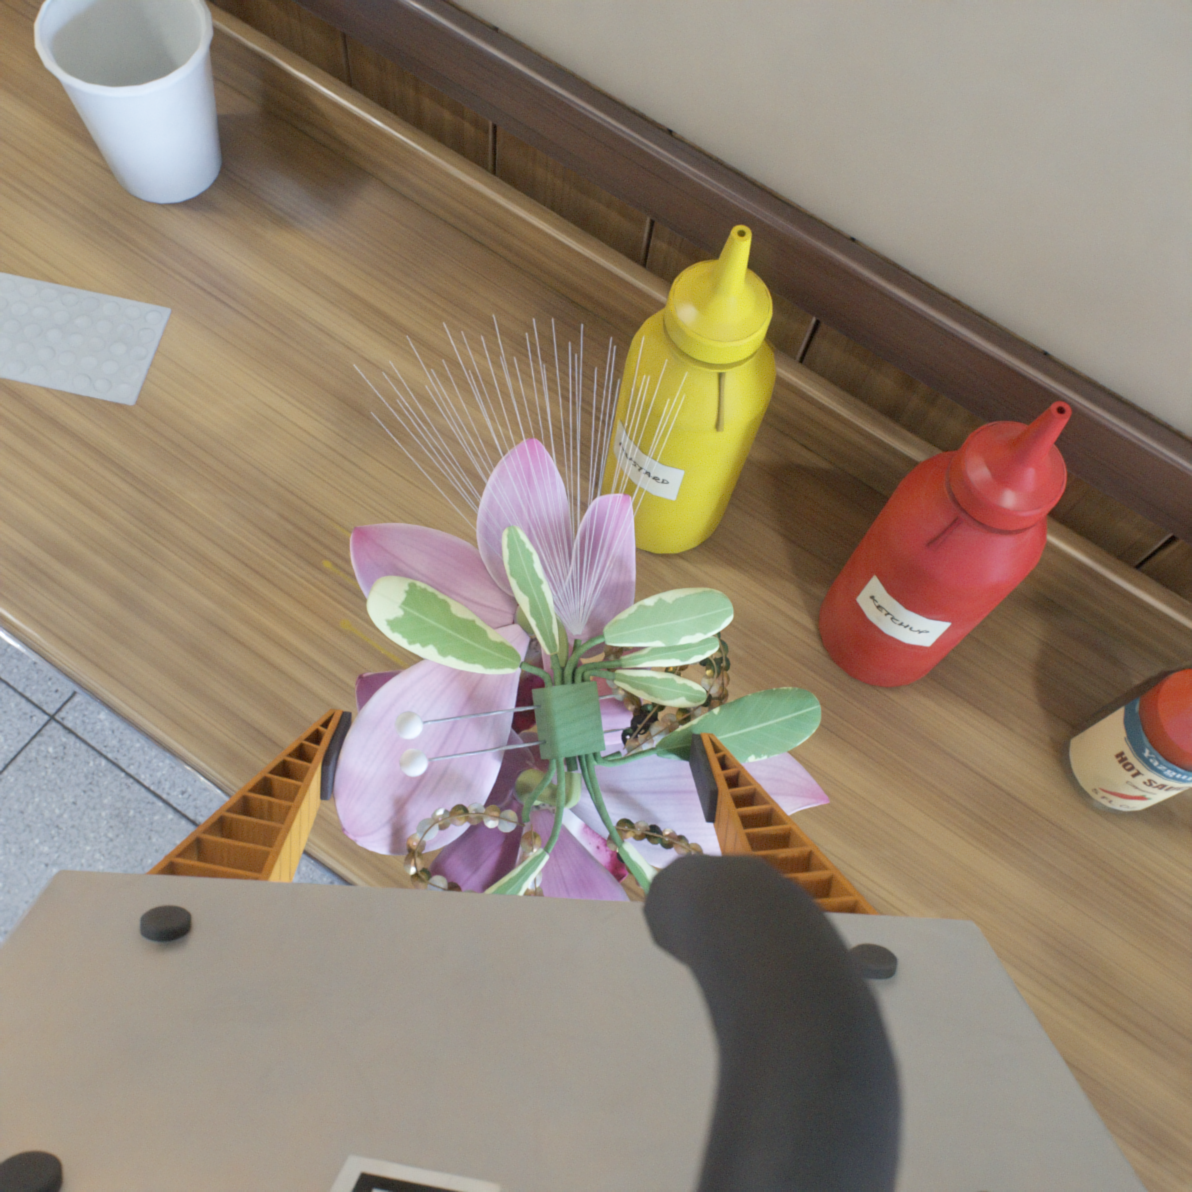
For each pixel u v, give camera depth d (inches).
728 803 10.27
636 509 22.71
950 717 23.35
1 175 26.23
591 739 11.37
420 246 26.36
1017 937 21.93
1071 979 21.73
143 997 5.66
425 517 24.06
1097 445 21.04
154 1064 5.23
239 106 27.37
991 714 23.44
